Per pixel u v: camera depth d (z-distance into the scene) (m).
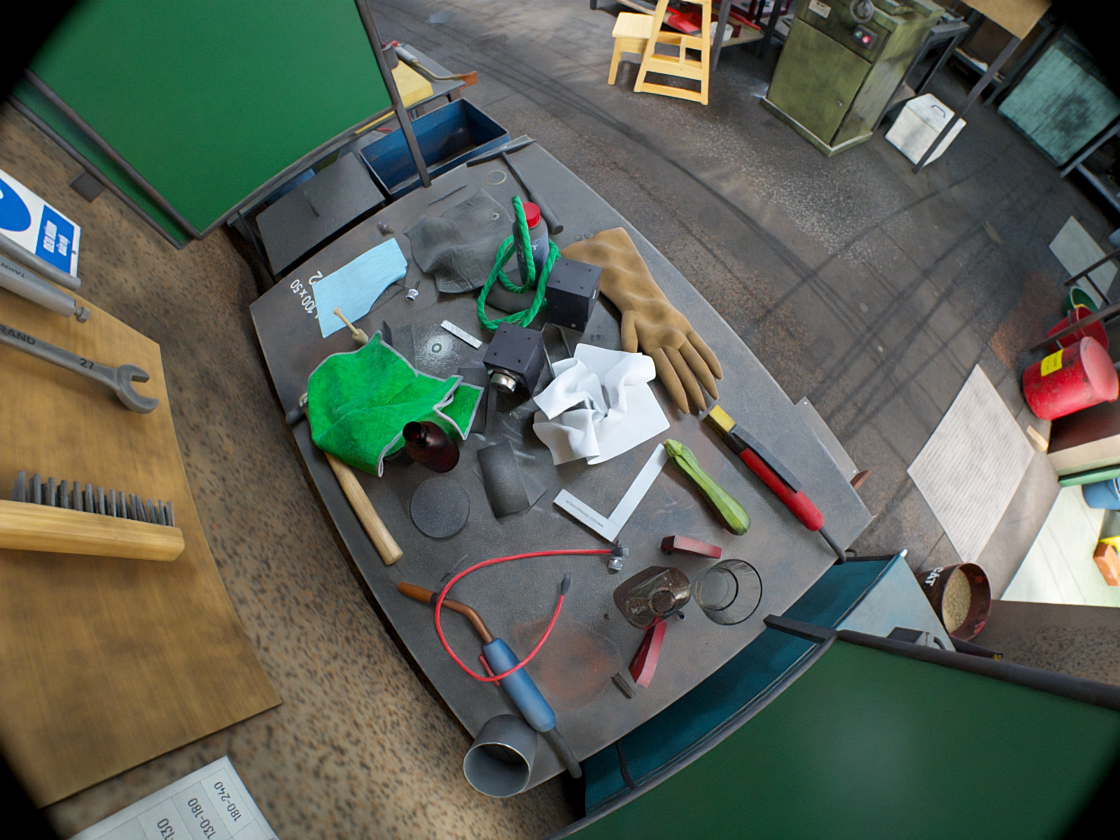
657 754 0.561
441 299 0.731
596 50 2.167
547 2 2.442
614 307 0.716
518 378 0.598
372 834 0.281
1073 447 1.226
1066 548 1.251
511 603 0.598
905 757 0.168
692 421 0.661
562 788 0.736
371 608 0.646
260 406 0.684
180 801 0.160
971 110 2.148
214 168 0.461
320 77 0.458
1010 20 0.932
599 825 0.302
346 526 0.632
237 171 0.493
